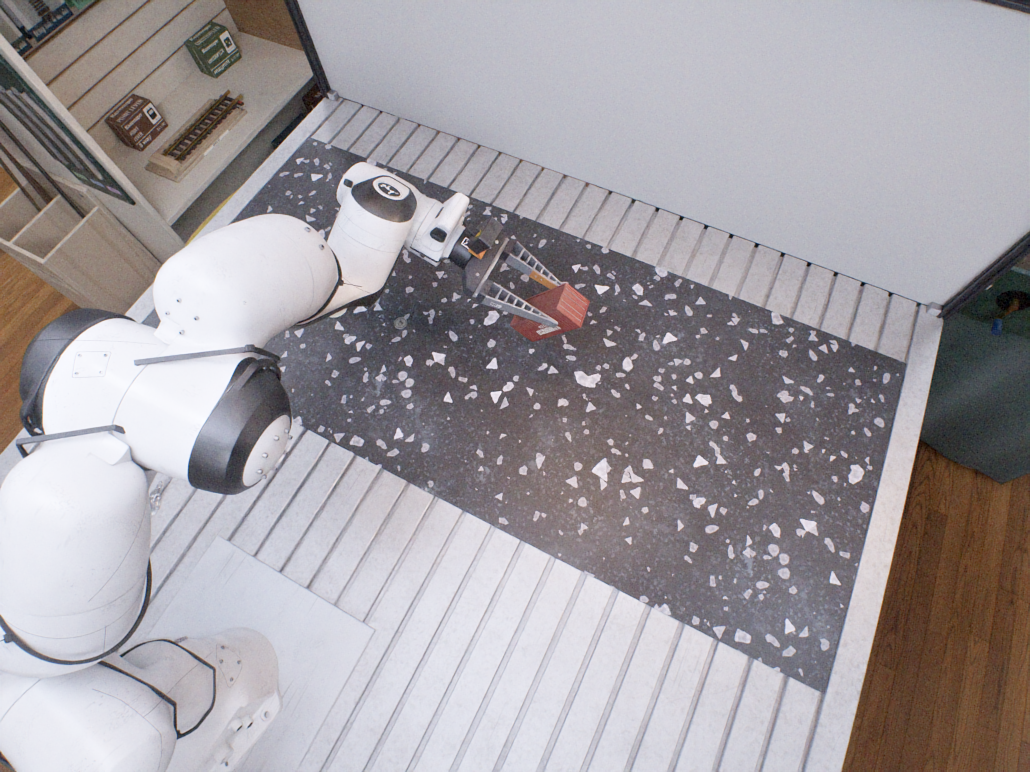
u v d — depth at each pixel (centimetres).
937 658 151.4
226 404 44.0
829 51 78.7
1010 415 142.1
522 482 95.1
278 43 181.9
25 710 47.4
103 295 168.3
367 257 75.8
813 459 95.4
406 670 83.5
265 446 46.0
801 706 80.0
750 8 78.9
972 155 81.1
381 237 74.5
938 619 155.6
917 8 69.5
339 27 118.6
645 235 118.6
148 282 181.0
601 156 115.5
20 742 46.5
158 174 157.6
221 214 122.8
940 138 81.3
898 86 78.2
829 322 107.1
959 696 147.3
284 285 50.1
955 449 165.5
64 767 45.7
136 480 43.1
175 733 52.8
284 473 97.1
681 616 85.5
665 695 81.2
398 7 107.2
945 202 89.1
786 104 88.2
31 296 212.2
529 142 121.6
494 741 79.3
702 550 89.6
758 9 78.5
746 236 115.3
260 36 182.9
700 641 84.1
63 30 140.4
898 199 92.6
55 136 123.1
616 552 89.8
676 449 96.9
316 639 84.7
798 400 100.1
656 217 119.1
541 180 124.4
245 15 177.5
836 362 103.1
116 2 148.7
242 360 46.8
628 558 89.4
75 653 43.7
